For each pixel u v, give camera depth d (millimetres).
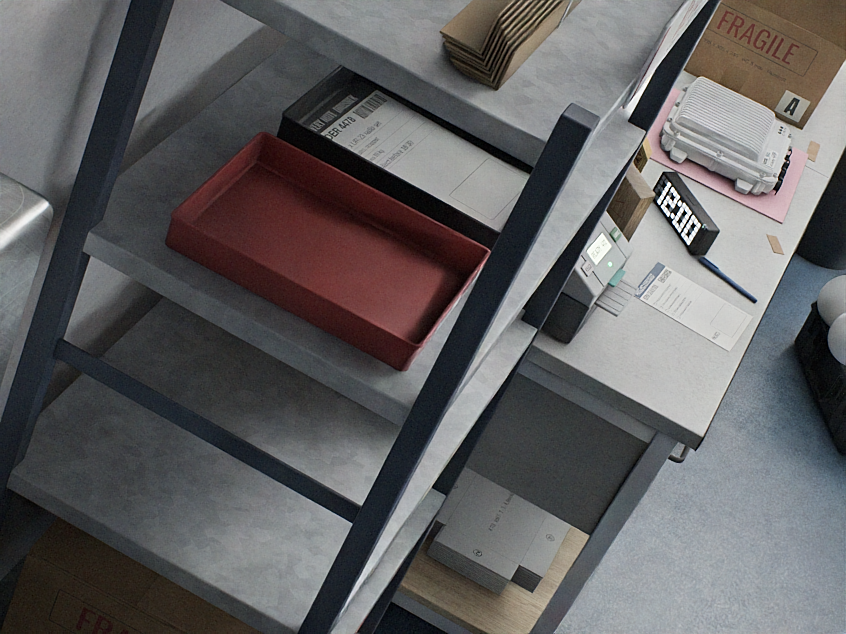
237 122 2411
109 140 2052
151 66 2014
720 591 4200
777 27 4042
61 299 2201
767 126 3915
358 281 2231
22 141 1972
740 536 4376
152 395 2245
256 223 2250
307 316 2136
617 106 1987
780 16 4027
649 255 3528
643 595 4101
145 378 2612
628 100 2026
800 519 4505
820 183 3989
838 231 5370
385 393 2095
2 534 2793
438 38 1939
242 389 2666
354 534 2219
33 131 1986
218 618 2570
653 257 3528
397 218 2319
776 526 4452
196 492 2476
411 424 2099
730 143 3806
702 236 3555
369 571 2475
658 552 4229
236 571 2392
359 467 2625
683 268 3535
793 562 4370
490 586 3682
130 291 2705
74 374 2672
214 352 2706
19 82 1874
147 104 2297
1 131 1902
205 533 2424
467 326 2000
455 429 2762
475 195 2461
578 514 3413
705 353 3341
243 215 2253
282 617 2359
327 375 2111
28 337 2253
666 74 2714
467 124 1874
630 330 3314
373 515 2192
